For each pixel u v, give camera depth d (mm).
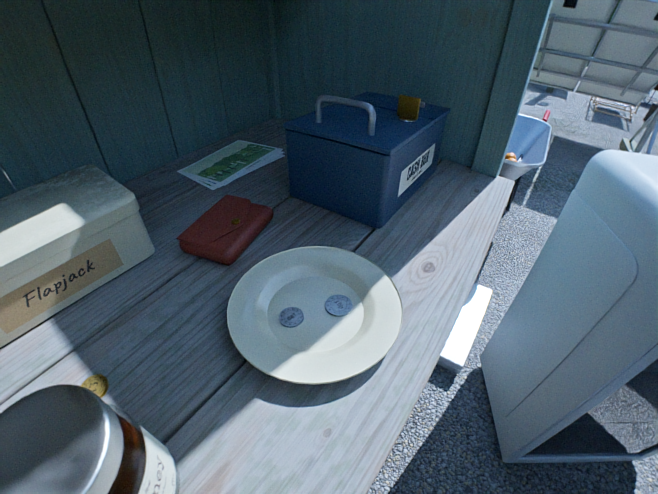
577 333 619
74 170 338
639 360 469
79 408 127
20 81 311
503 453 864
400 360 248
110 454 117
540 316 769
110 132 424
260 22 559
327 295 293
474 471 881
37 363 231
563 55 2686
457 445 943
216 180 464
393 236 369
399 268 329
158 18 410
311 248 327
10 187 342
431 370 241
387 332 251
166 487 154
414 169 397
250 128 643
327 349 250
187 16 443
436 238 368
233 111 601
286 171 490
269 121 677
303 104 645
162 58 442
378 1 450
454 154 527
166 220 389
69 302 275
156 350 248
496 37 393
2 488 100
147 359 242
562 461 862
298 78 615
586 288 605
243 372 237
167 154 520
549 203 2103
